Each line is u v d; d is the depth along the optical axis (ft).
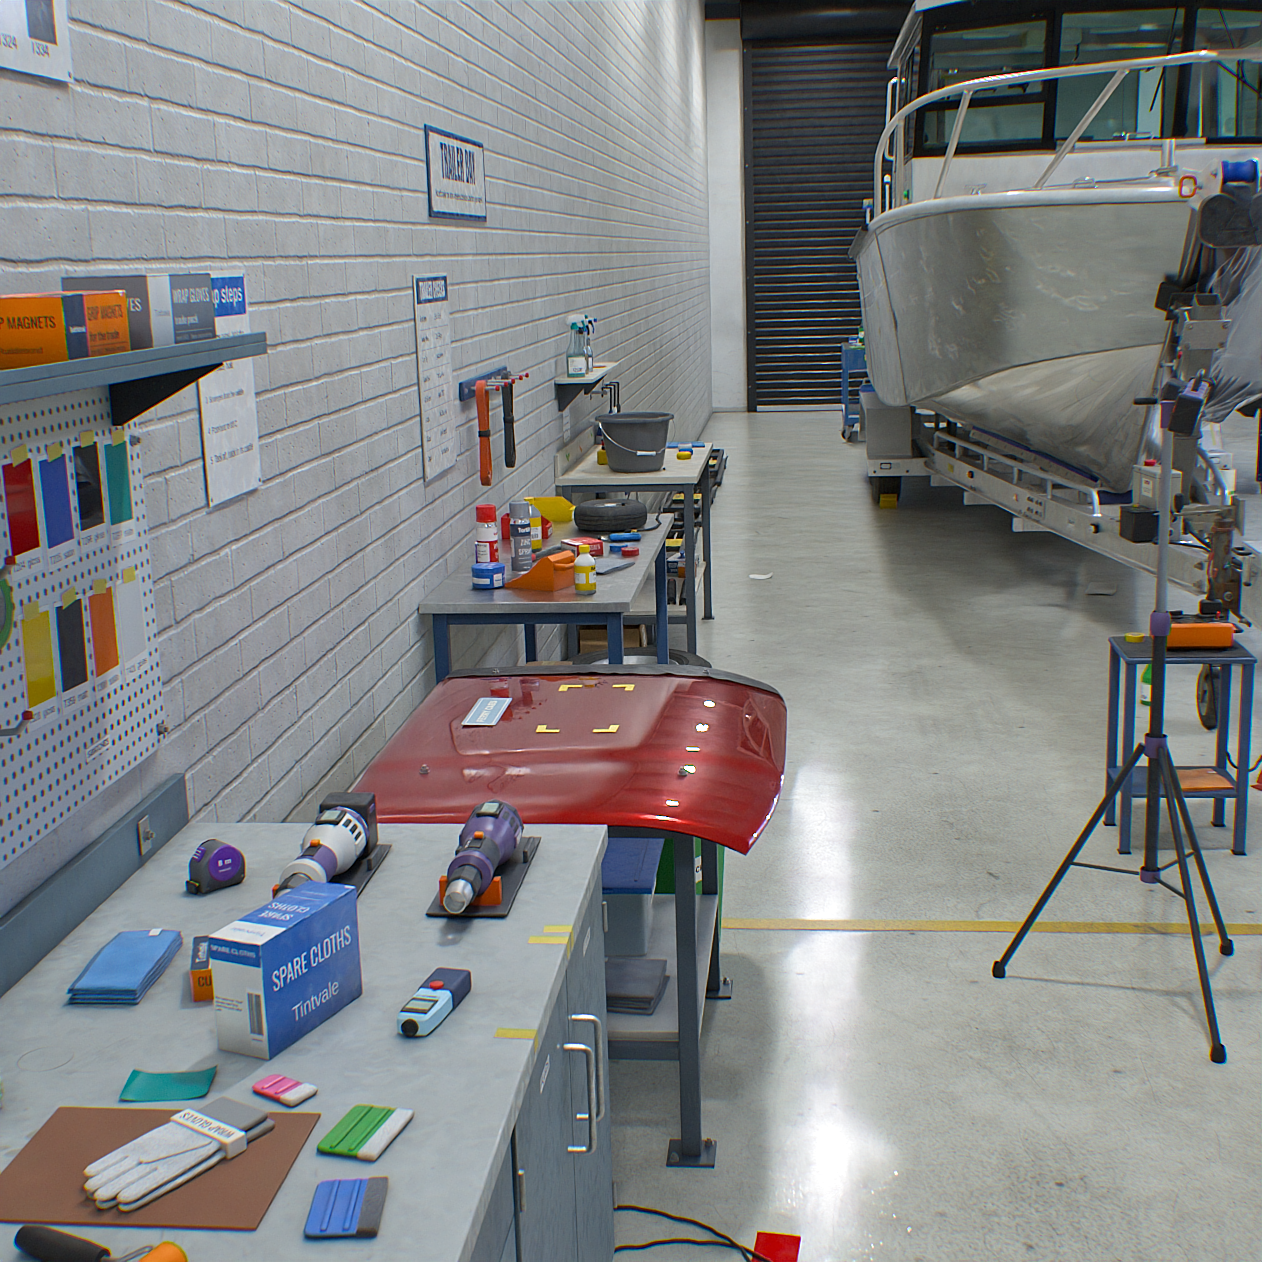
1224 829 17.470
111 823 8.627
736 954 14.729
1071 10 28.558
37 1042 6.856
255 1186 5.710
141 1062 6.656
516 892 8.266
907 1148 11.476
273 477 11.290
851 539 35.544
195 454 9.851
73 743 8.067
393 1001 7.137
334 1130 6.037
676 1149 11.502
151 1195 5.631
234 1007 6.659
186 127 9.744
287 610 11.573
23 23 7.671
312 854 8.132
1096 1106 11.957
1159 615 12.974
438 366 16.262
